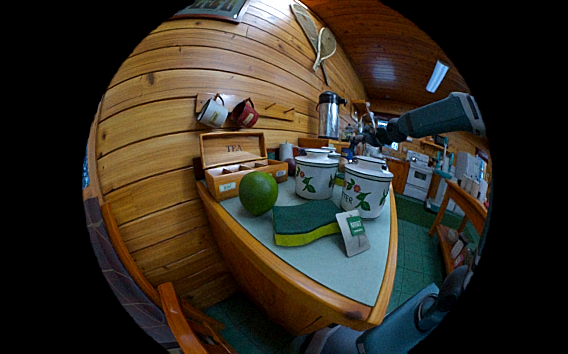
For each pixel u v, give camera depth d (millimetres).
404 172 2341
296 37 472
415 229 1209
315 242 158
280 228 148
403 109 2214
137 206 214
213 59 266
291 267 120
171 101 234
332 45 737
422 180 1972
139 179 216
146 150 219
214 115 307
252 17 212
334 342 221
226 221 192
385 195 182
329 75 895
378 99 2643
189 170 370
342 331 277
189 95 277
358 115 1844
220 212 215
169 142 284
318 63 660
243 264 253
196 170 377
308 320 139
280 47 444
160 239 294
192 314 215
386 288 74
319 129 780
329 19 457
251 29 271
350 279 98
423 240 950
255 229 180
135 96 102
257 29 290
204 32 144
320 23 536
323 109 705
